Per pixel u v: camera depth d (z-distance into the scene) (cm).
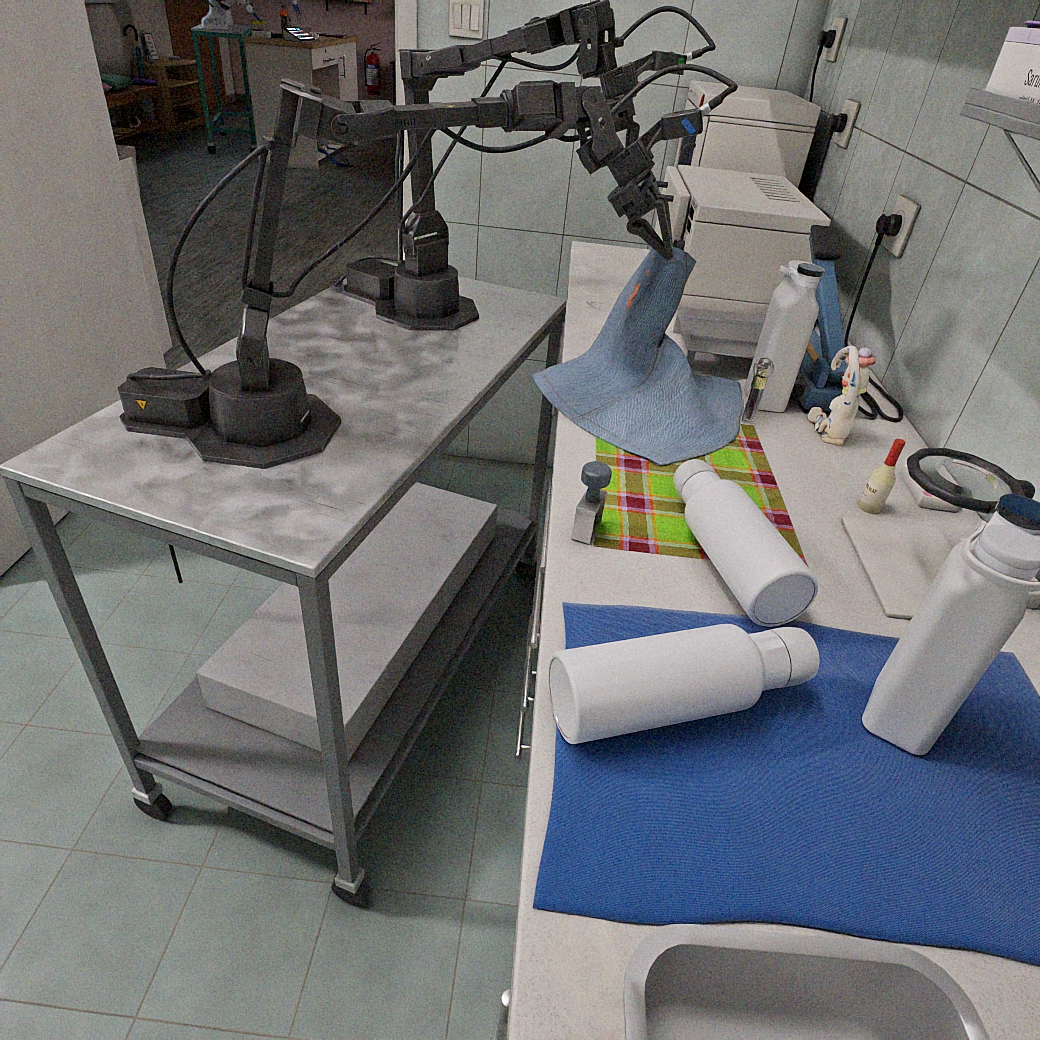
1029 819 55.3
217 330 323.2
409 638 142.1
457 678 174.2
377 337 131.9
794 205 133.1
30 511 93.6
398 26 178.8
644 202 89.7
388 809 145.3
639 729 55.8
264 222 84.9
